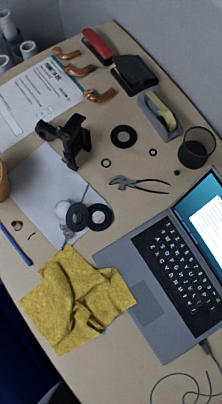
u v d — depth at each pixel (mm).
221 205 644
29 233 831
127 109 897
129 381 745
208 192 661
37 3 1279
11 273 811
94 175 859
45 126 817
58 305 760
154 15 774
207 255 760
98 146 876
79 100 908
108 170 860
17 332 1029
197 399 723
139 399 734
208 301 767
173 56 840
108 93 884
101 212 834
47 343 771
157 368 751
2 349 885
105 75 925
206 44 672
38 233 831
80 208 800
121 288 780
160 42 849
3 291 1085
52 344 757
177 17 693
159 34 823
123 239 807
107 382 746
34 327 781
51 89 919
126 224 829
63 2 1289
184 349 745
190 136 876
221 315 759
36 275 809
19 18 1310
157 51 900
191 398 728
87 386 745
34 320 783
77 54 927
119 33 962
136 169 859
